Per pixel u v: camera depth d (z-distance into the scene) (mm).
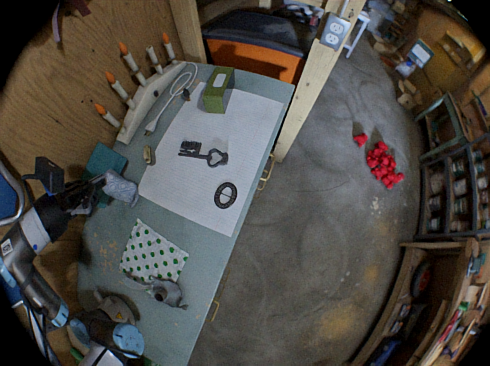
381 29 2027
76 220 331
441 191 1095
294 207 1285
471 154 593
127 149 430
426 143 1572
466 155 821
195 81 494
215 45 551
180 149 436
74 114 232
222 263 379
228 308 1088
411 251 1041
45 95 110
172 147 436
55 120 176
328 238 1243
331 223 1270
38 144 141
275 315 1088
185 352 305
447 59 632
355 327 1051
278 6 1072
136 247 371
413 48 1027
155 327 319
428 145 1570
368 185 1359
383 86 1729
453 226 754
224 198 413
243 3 631
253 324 1062
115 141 436
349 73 1704
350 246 1233
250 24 518
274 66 595
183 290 356
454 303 295
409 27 1441
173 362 287
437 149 1140
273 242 1221
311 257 1206
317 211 1286
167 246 379
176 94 474
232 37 477
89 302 301
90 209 182
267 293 1131
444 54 646
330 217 1280
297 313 1096
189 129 450
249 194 419
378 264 1201
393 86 1772
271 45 474
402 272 1037
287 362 959
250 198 417
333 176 1356
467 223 622
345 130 1470
